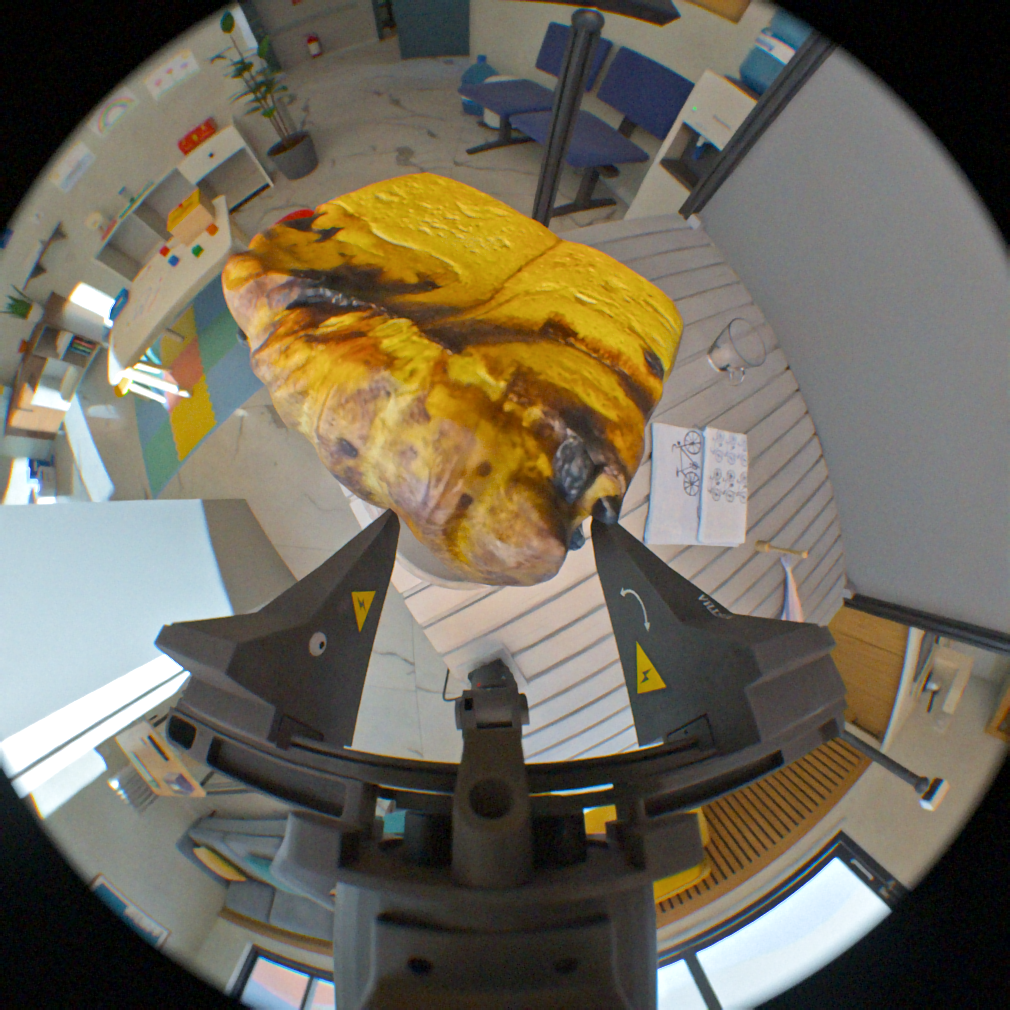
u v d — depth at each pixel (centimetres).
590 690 42.6
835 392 36.1
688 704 5.4
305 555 111.6
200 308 104.0
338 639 7.2
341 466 9.3
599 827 76.8
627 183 105.6
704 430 41.2
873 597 38.0
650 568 7.9
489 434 7.2
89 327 70.3
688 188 61.3
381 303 7.9
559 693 43.0
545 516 7.4
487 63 74.9
